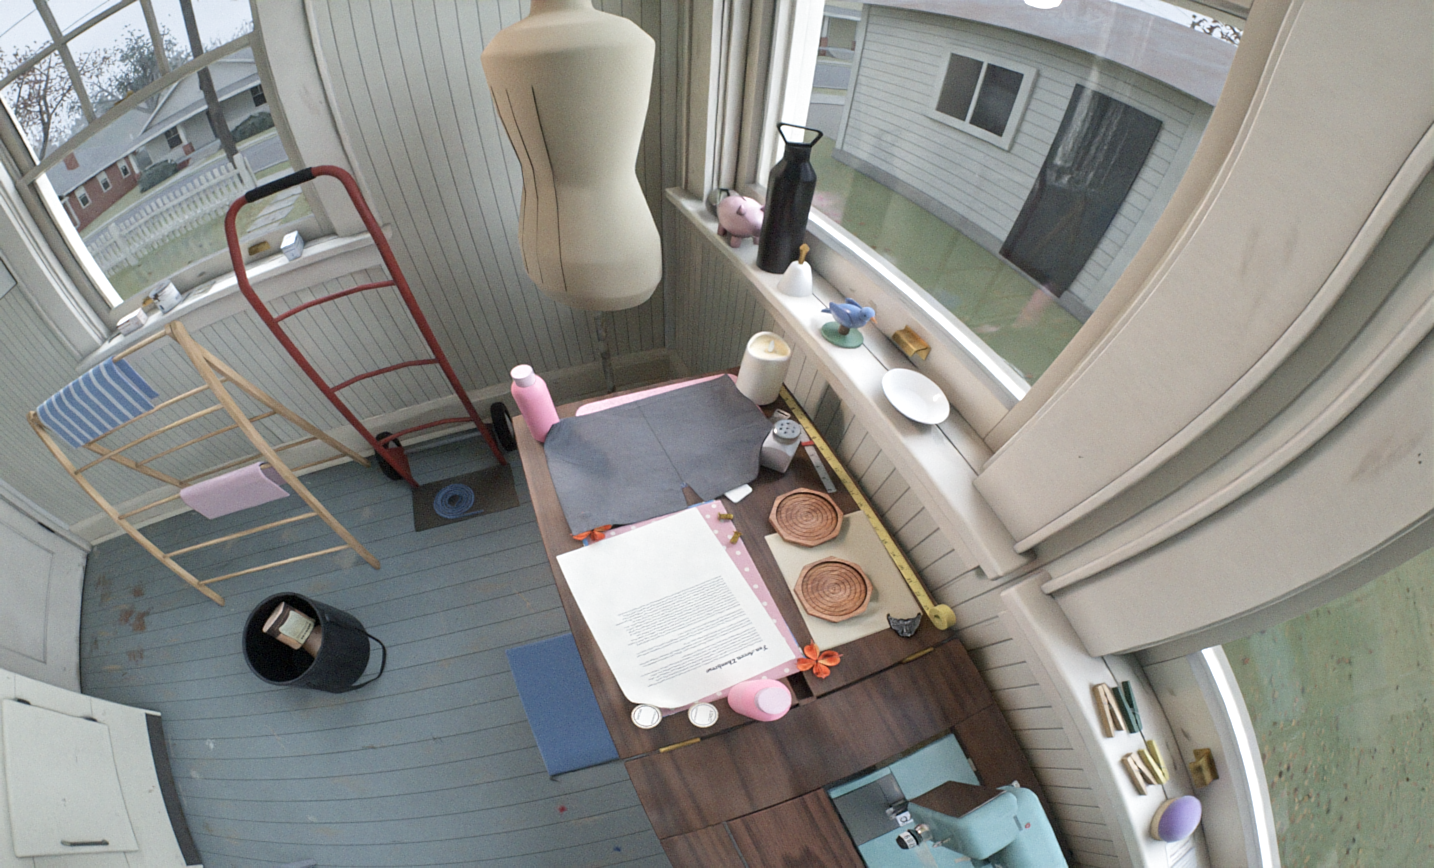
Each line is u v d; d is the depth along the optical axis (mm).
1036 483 441
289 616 1047
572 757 1058
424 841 870
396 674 1164
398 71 640
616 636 593
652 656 578
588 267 832
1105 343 341
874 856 412
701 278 1217
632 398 836
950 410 610
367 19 491
